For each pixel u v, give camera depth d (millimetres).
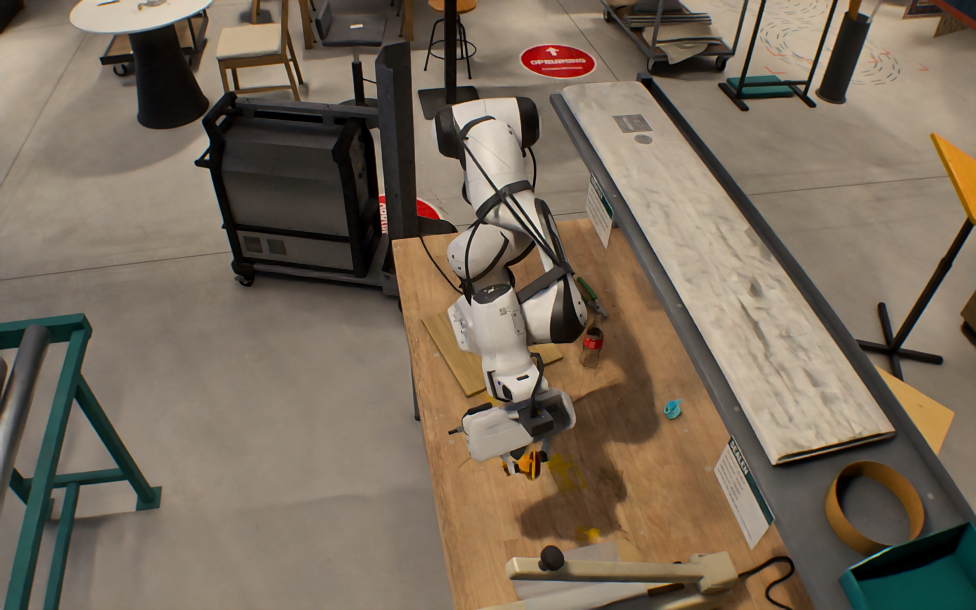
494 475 1532
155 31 3898
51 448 1679
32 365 1832
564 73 4869
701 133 4325
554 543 1414
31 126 4262
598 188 1518
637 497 1496
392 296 3181
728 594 1260
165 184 3791
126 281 3209
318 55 5006
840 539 901
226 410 2687
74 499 2164
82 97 4542
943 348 3005
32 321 1961
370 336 2998
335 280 3250
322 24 3805
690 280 1240
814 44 5493
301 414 2687
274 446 2574
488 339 1124
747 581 1351
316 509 2390
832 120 4539
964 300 3249
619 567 1133
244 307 3105
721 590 1265
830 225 3665
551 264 1182
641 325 1880
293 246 3006
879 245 3551
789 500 947
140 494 2326
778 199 3826
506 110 1296
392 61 2585
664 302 1248
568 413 1194
